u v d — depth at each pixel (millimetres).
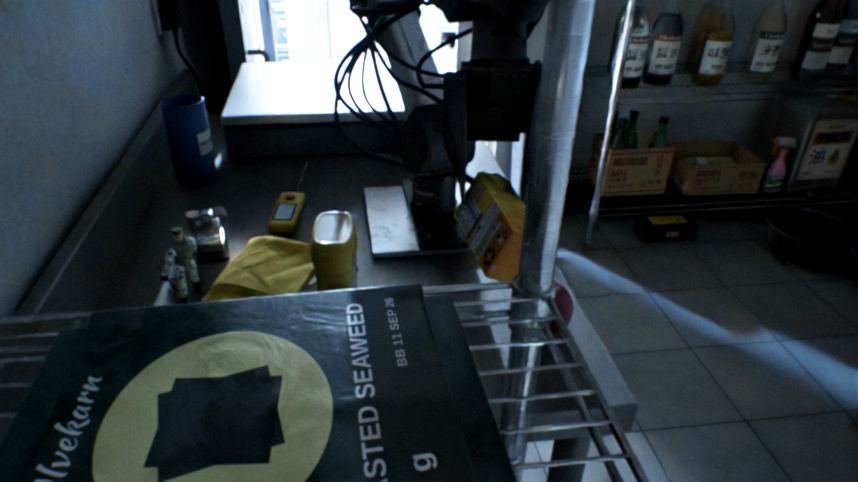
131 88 962
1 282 569
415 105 789
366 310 363
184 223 872
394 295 376
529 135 567
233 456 273
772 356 1908
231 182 986
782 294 2187
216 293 713
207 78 1534
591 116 2561
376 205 905
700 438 1630
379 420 291
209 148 963
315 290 694
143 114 1013
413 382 313
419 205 853
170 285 744
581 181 2721
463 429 299
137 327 347
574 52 329
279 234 849
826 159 2435
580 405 365
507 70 544
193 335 342
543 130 355
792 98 2194
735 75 2549
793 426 1669
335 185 981
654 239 2474
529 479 1514
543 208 379
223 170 1024
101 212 737
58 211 691
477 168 1042
